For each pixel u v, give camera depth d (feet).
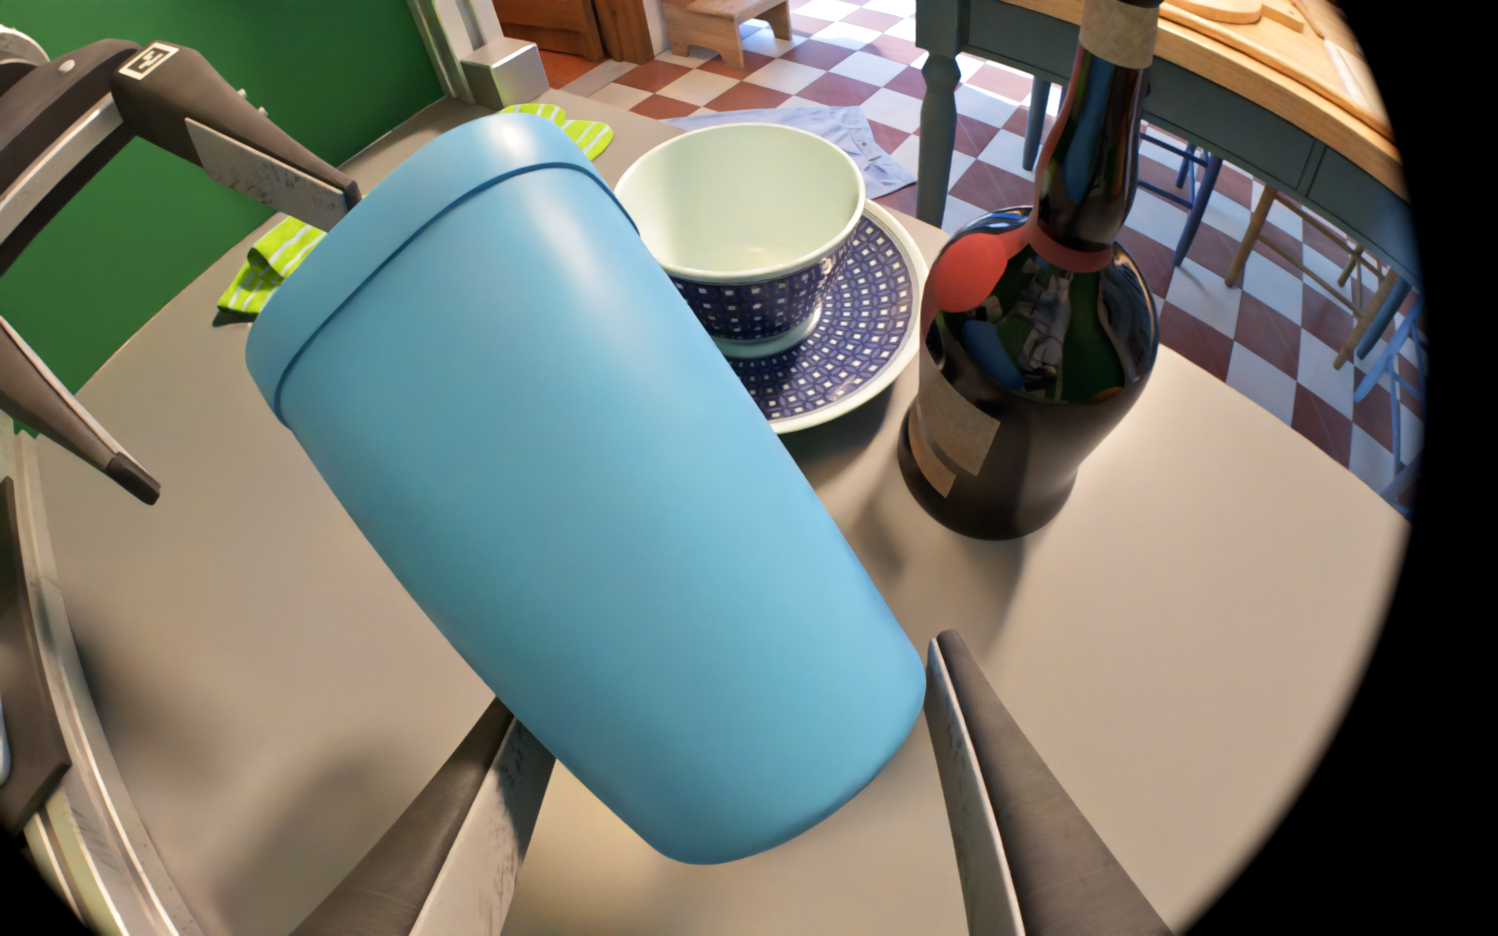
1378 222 1.287
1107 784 0.394
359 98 1.281
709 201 0.796
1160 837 0.339
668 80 6.853
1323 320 3.275
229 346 1.010
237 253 1.207
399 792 0.522
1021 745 0.198
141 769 0.545
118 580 0.736
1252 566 0.462
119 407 0.987
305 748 0.560
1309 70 1.404
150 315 1.140
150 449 0.894
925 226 0.862
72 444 0.277
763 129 0.732
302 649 0.637
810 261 0.582
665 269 0.608
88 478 0.887
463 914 0.190
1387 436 2.513
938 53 2.585
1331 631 0.373
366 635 0.639
